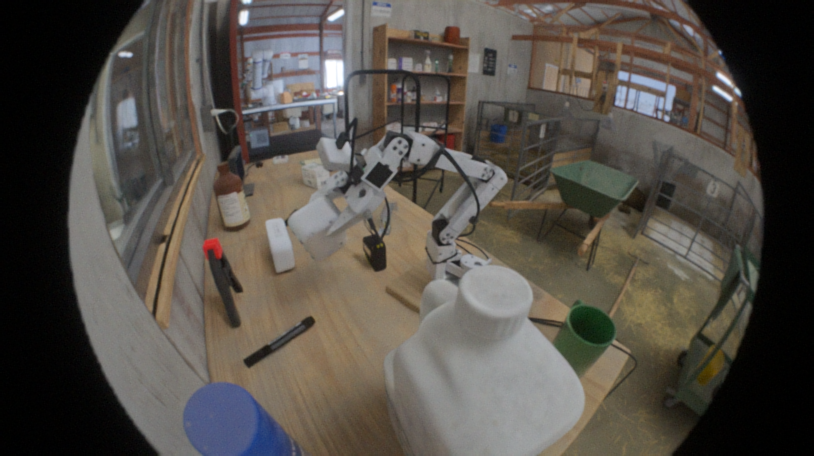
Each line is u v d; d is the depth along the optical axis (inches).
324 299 18.97
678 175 104.87
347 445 10.22
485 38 134.17
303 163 46.04
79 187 3.63
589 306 13.83
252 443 4.31
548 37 125.02
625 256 80.06
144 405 4.24
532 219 101.51
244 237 25.27
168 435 4.54
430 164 13.70
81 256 3.48
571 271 73.71
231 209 24.87
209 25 44.51
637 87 113.60
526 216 103.50
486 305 5.27
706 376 24.85
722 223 83.98
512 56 151.82
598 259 78.81
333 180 14.26
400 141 12.98
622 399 37.09
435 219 17.79
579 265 76.19
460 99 133.45
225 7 63.06
